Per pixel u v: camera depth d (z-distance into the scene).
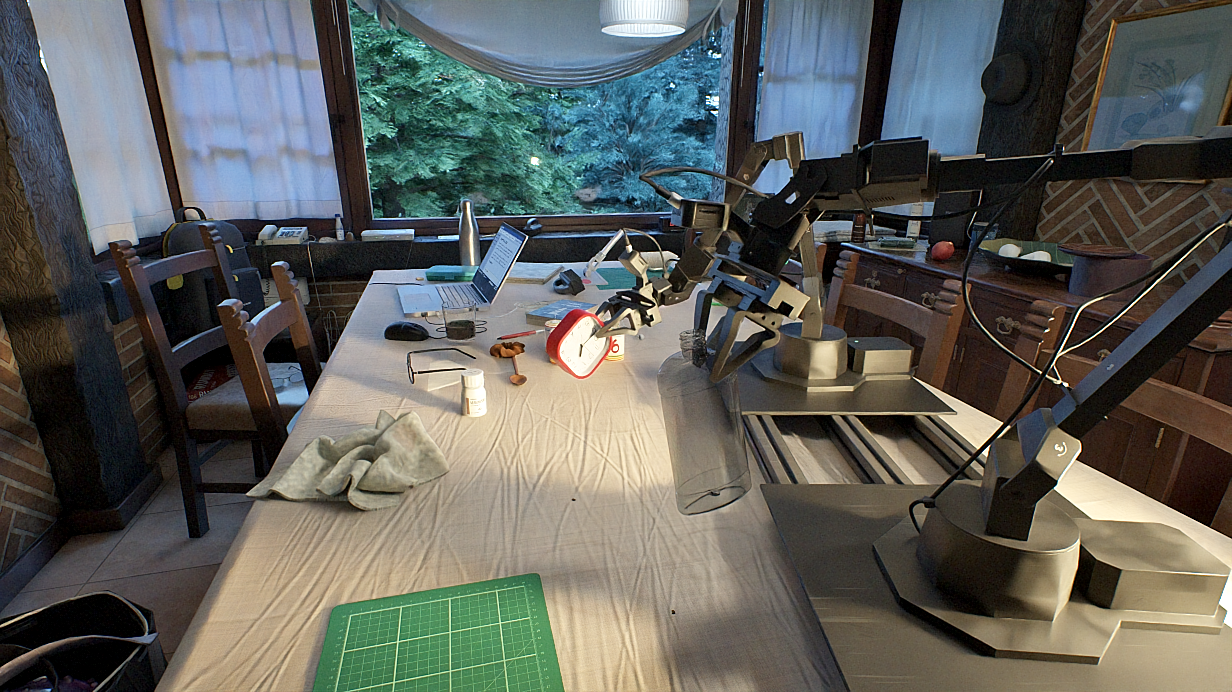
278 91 2.907
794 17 3.374
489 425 1.098
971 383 2.191
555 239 3.245
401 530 0.805
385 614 0.661
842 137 3.665
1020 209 2.628
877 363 1.187
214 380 2.604
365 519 0.828
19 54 1.797
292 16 2.797
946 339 1.369
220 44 2.789
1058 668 0.544
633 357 1.442
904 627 0.586
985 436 1.072
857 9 3.451
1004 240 2.326
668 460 0.983
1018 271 2.217
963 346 2.211
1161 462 1.618
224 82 2.832
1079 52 2.444
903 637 0.574
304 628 0.646
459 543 0.780
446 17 2.965
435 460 0.940
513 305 1.879
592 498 0.879
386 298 1.947
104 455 2.044
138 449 2.262
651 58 3.218
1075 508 0.778
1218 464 1.634
